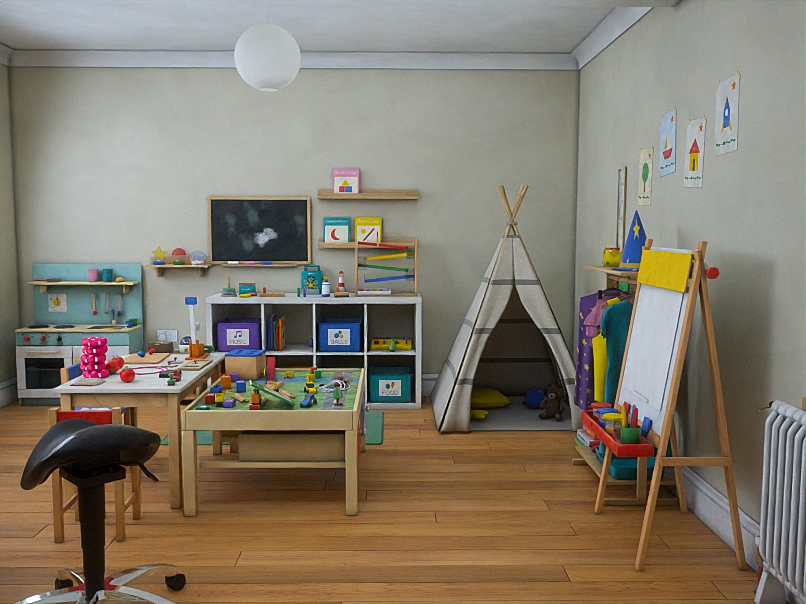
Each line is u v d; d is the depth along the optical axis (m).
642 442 2.888
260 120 5.519
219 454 4.229
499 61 5.482
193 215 5.577
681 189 3.585
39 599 2.308
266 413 3.291
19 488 3.684
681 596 2.618
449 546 3.025
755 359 2.855
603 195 4.903
